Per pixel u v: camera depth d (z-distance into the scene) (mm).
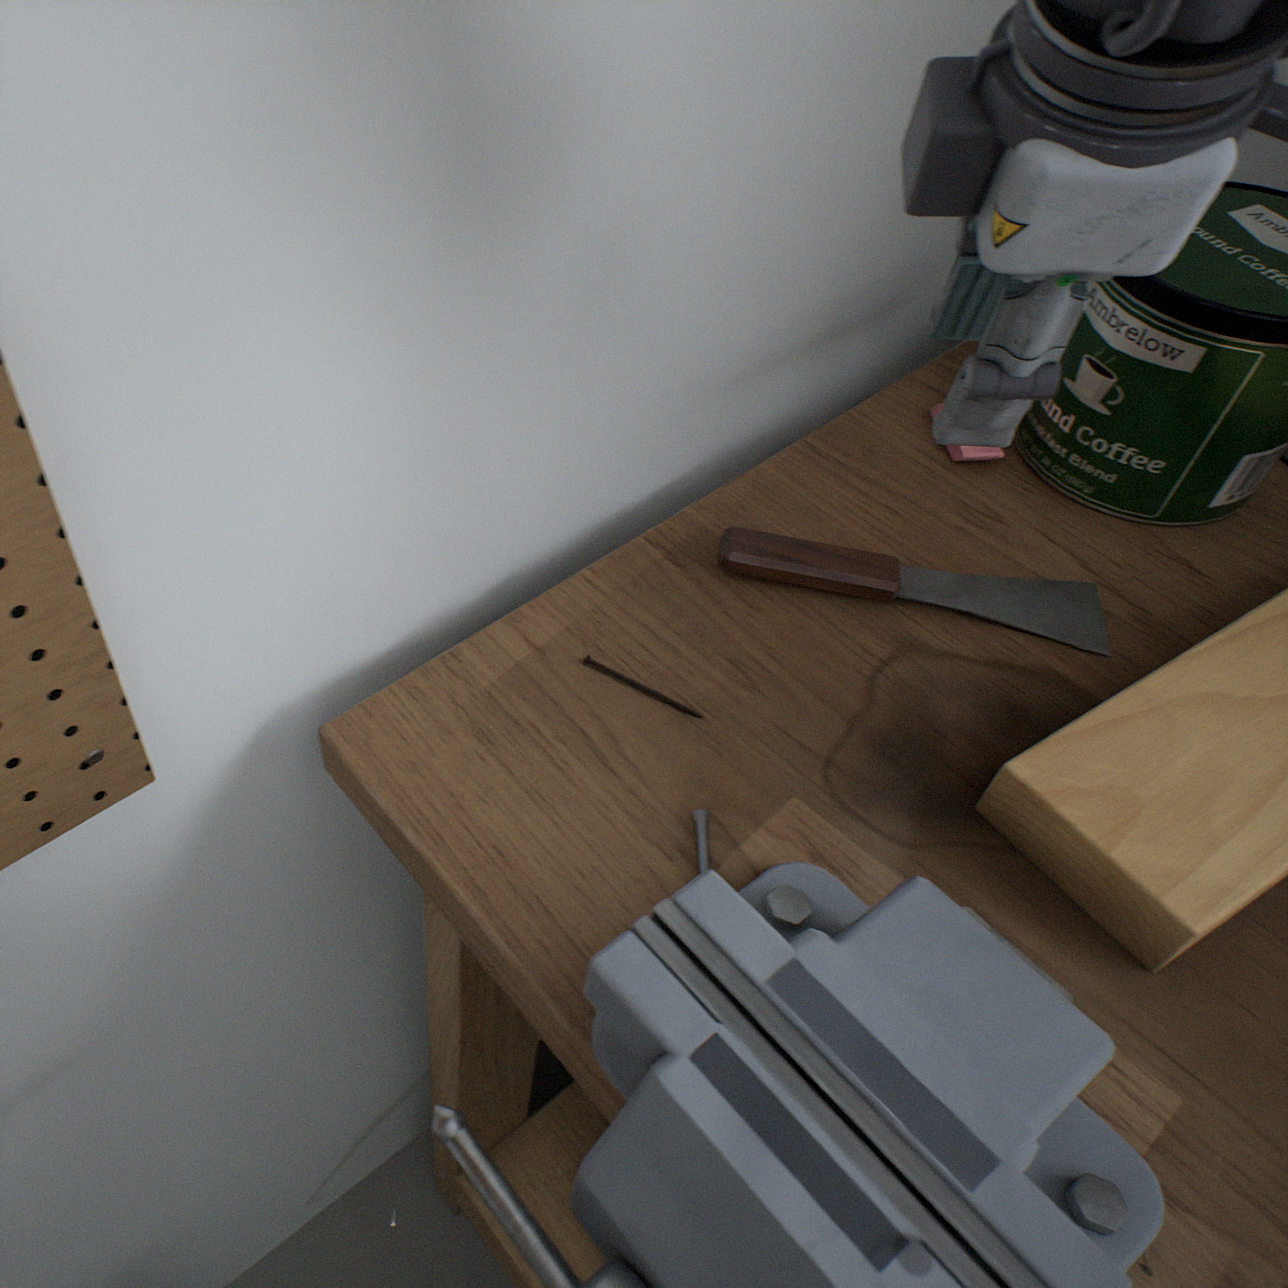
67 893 571
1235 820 457
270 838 659
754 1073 318
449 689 567
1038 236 323
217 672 533
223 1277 1145
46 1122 709
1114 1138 402
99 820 549
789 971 337
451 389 509
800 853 497
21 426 357
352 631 579
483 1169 372
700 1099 314
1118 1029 441
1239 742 481
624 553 624
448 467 543
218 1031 778
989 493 641
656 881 492
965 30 578
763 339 646
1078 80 289
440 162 425
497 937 478
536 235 480
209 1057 796
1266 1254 388
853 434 680
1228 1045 435
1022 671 557
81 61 323
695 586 605
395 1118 1164
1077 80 289
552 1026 463
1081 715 538
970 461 660
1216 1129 415
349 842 722
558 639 585
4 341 363
